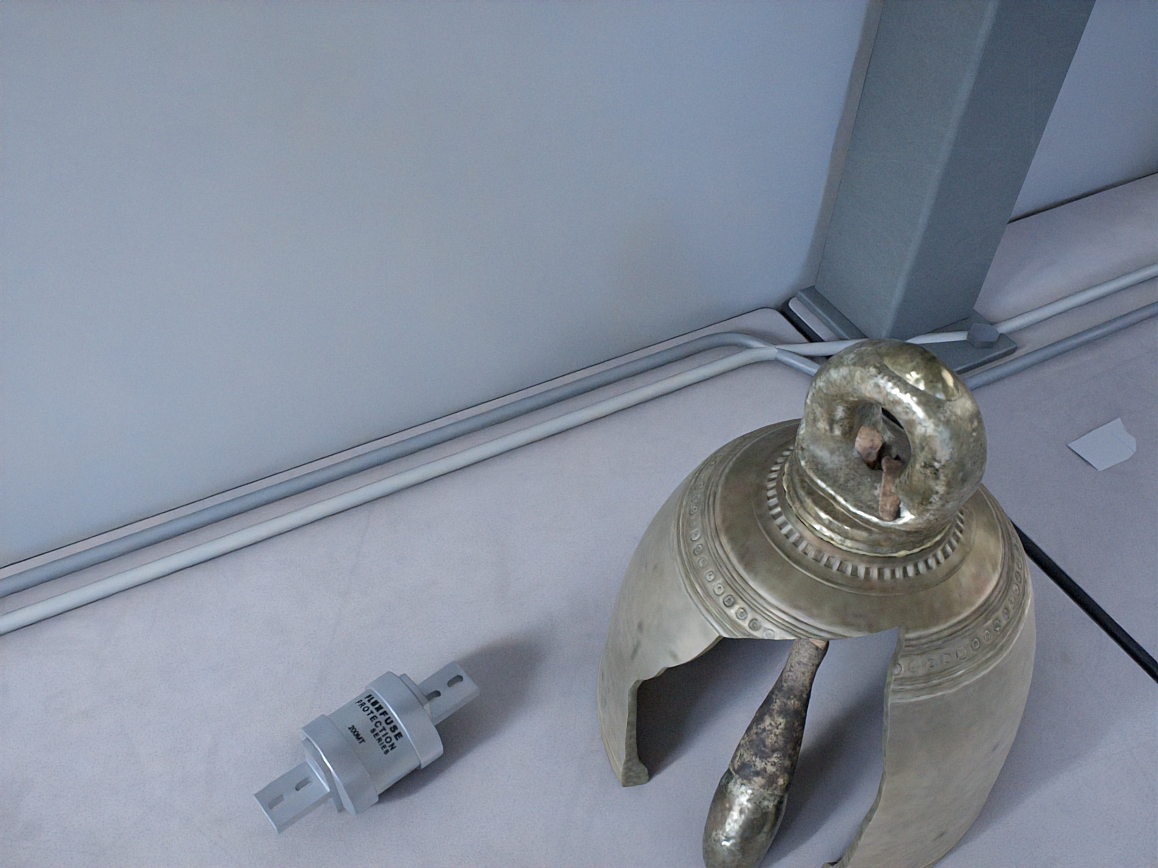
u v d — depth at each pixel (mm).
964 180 371
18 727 308
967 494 217
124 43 261
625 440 394
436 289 365
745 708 319
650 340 441
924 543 231
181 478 368
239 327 336
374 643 331
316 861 284
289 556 353
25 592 340
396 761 283
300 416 375
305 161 307
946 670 230
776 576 235
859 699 322
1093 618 346
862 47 384
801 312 449
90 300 304
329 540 358
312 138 303
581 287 399
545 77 327
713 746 310
